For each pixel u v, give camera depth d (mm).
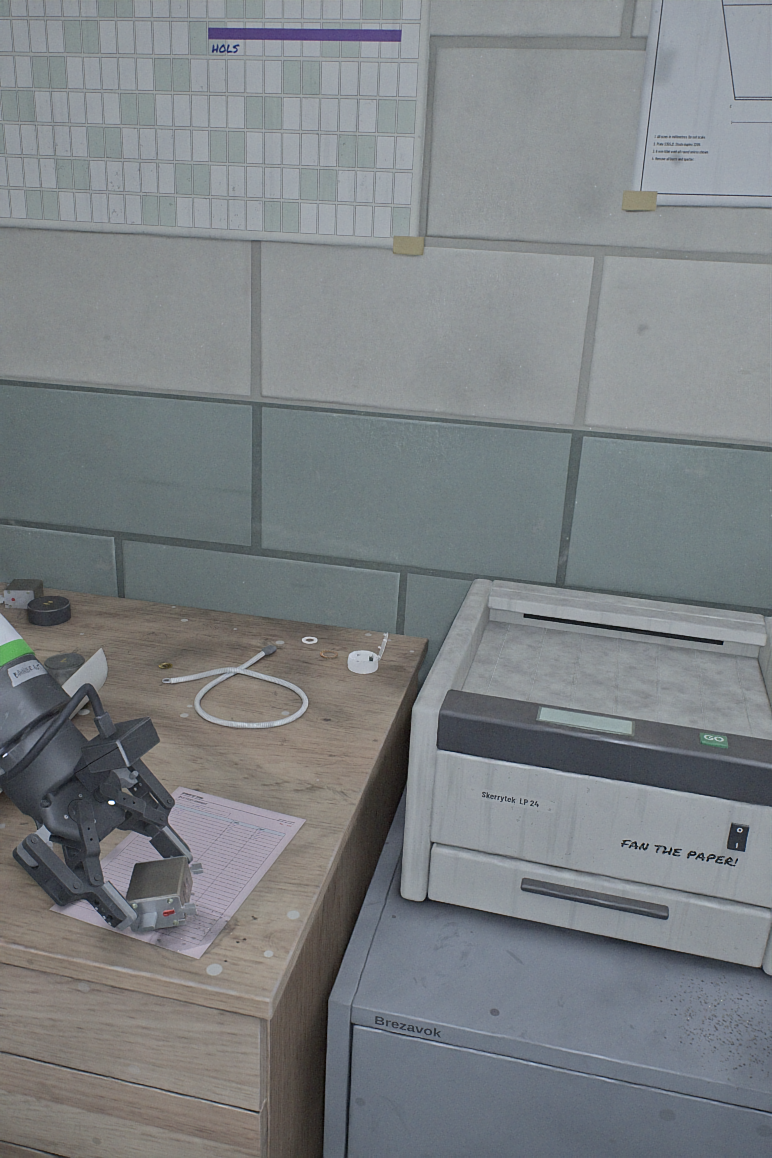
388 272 1239
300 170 1215
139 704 1172
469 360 1255
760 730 976
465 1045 843
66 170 1281
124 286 1323
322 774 1043
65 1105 854
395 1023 852
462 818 930
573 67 1113
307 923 832
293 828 947
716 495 1245
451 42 1133
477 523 1329
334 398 1311
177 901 753
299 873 885
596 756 870
